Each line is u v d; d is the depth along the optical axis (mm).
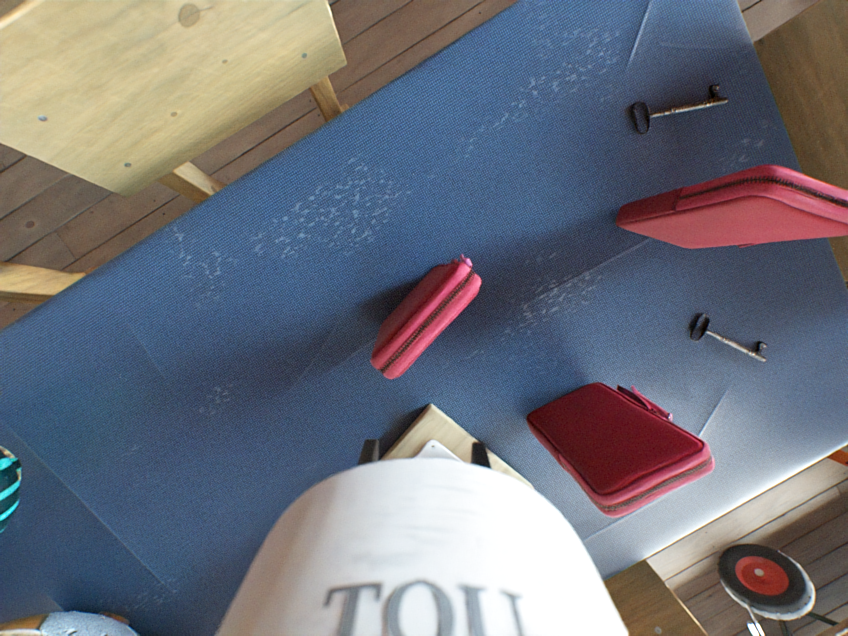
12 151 1076
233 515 463
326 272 422
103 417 435
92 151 417
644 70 406
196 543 466
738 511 1394
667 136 418
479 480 73
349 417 451
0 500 379
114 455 443
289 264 419
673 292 448
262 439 449
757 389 473
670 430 316
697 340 454
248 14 372
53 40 308
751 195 263
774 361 469
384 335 286
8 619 469
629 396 407
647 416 346
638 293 446
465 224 422
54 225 1113
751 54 406
